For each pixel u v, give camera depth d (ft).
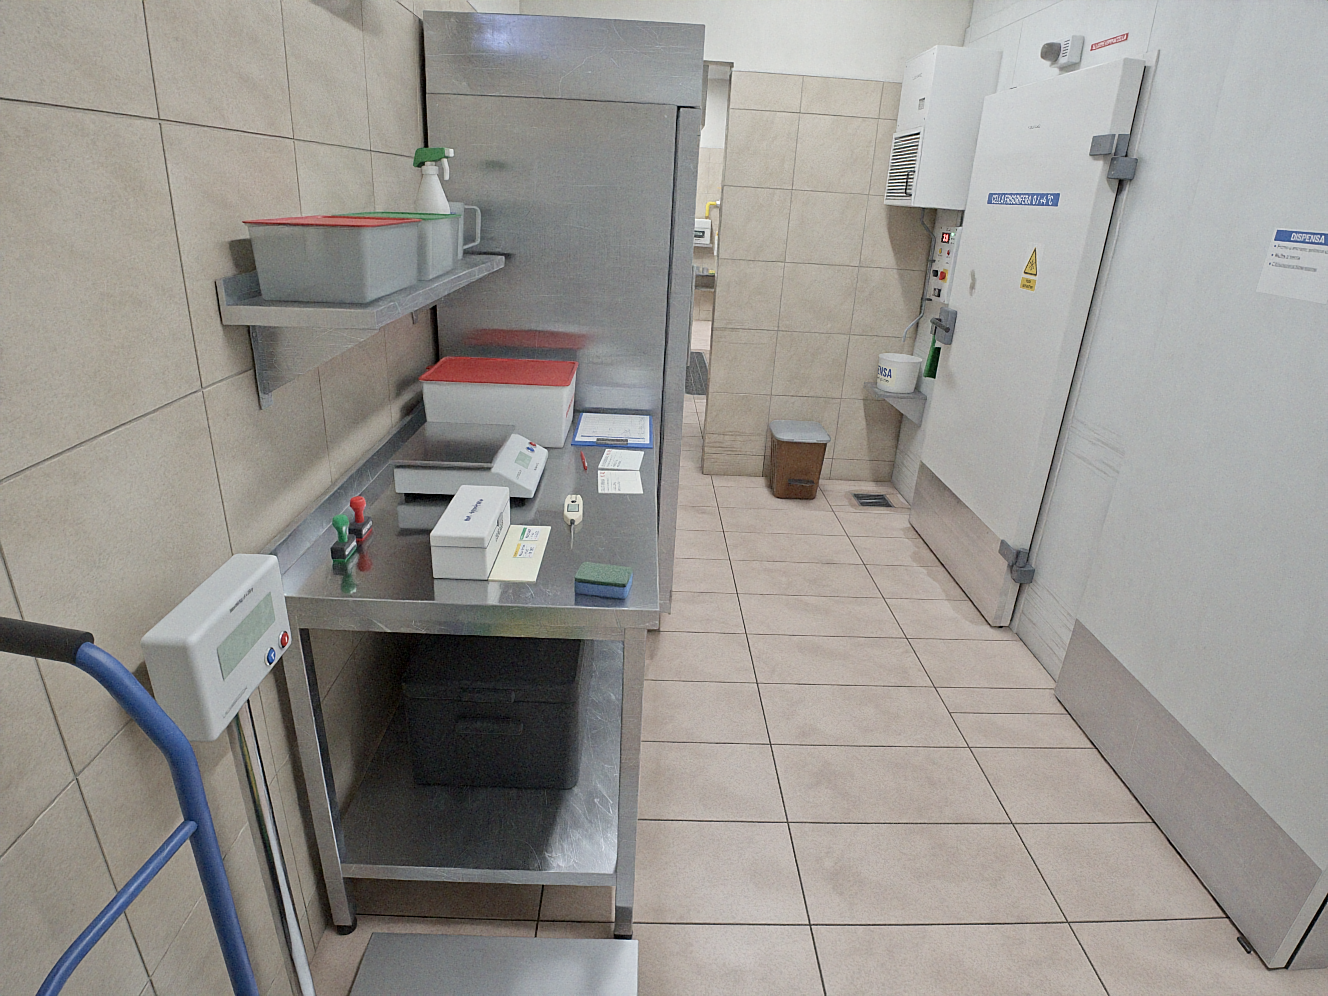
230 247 3.746
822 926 5.519
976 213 10.520
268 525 4.292
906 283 13.248
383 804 5.494
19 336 2.441
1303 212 5.220
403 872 5.011
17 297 2.422
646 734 7.462
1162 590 6.637
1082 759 7.375
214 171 3.557
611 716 6.596
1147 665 6.787
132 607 3.100
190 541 3.516
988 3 11.030
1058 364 8.347
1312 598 5.067
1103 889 5.901
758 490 13.916
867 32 11.749
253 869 4.196
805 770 7.087
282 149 4.227
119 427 2.990
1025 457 8.968
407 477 5.381
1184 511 6.399
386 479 5.789
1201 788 6.012
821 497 13.747
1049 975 5.188
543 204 7.080
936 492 11.648
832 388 13.955
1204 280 6.228
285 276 4.268
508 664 5.593
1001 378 9.648
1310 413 5.142
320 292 4.205
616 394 7.800
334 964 5.020
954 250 11.475
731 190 12.608
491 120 6.791
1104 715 7.382
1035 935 5.494
